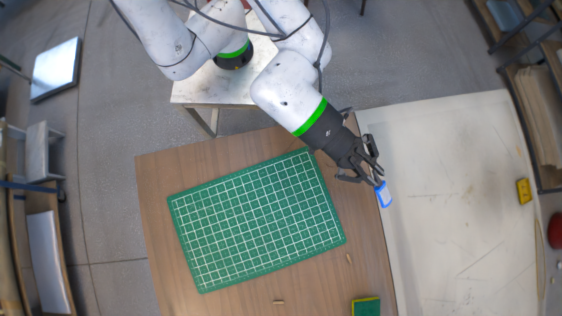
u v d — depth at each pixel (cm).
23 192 141.7
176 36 57.0
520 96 162.2
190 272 70.8
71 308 128.9
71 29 182.7
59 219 154.0
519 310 67.6
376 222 73.9
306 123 51.9
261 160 76.8
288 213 73.9
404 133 78.7
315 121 51.9
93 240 152.2
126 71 174.0
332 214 73.9
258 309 69.2
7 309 81.6
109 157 162.5
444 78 175.5
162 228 72.9
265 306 69.4
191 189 74.7
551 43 125.0
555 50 124.0
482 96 81.8
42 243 134.6
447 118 79.9
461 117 80.1
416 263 71.7
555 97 141.9
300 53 51.8
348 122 79.1
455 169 76.9
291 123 52.7
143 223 73.1
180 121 167.2
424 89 173.4
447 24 185.3
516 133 79.6
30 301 140.8
